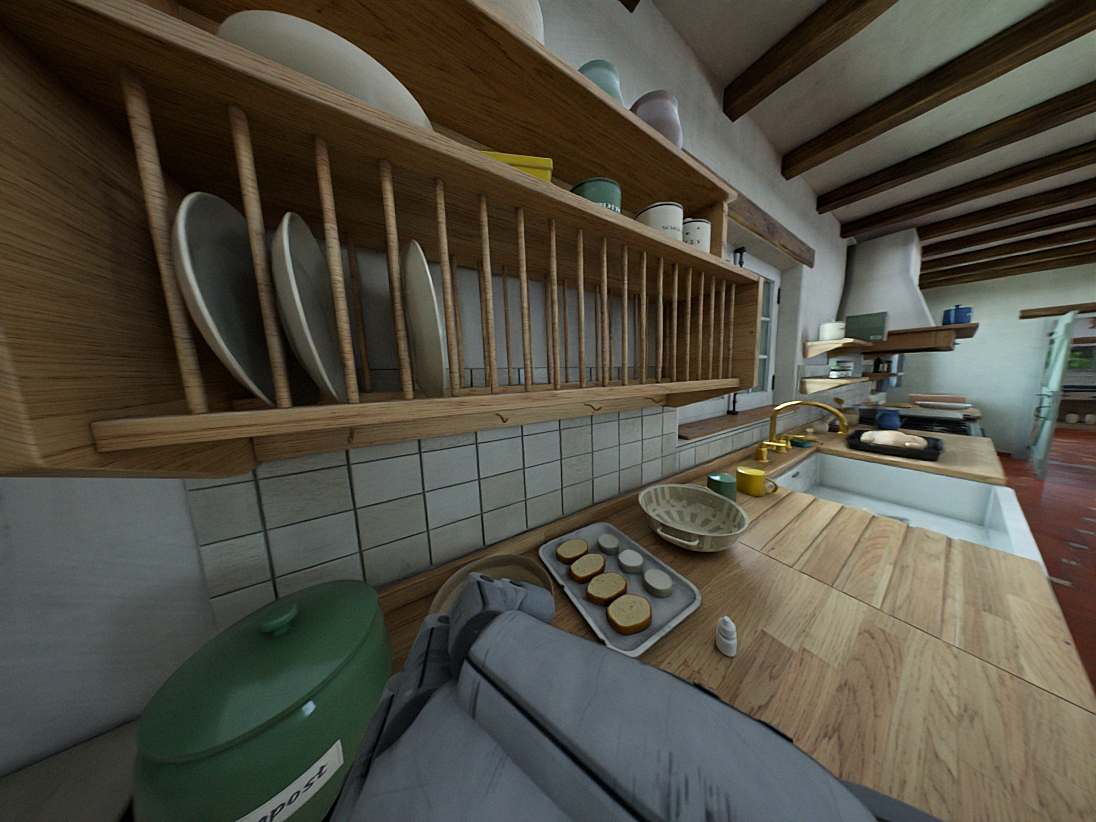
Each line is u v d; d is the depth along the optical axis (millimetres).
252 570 367
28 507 279
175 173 250
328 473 404
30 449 138
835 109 1003
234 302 233
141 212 218
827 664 357
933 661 358
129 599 319
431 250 417
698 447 998
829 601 453
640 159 519
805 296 1541
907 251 1734
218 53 162
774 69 799
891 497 1132
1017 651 369
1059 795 246
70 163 170
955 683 333
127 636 320
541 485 621
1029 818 233
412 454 468
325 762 224
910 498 1090
